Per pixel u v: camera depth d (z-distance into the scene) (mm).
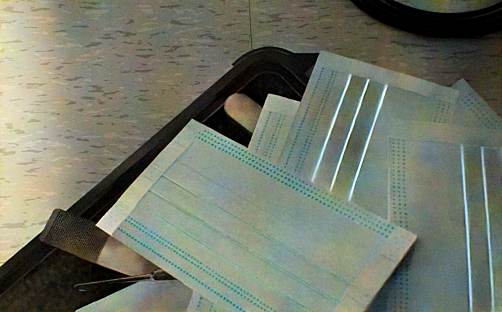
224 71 812
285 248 476
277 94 586
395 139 523
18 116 785
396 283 474
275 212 493
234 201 502
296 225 485
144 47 824
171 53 821
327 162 515
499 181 513
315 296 454
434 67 816
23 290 577
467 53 824
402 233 466
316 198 493
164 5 849
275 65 592
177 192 514
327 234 477
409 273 477
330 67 554
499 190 509
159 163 530
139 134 777
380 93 544
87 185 752
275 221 488
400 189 504
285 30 835
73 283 572
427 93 546
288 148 520
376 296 474
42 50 821
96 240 566
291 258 471
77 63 814
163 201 513
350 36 832
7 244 725
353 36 833
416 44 828
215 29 835
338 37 832
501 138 529
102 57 818
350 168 513
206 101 588
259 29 836
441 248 485
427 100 543
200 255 487
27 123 782
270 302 460
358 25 839
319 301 452
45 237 564
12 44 824
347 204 486
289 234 480
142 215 512
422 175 510
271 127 536
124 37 829
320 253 468
